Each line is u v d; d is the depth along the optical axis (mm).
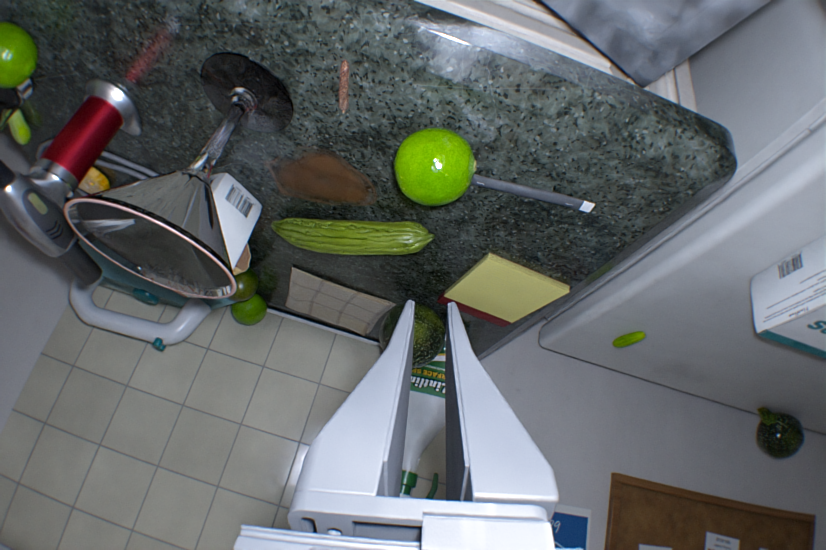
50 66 367
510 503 101
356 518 98
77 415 661
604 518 768
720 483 838
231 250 455
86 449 644
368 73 305
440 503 99
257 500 669
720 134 299
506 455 110
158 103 383
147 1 288
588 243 408
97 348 709
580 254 426
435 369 664
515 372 852
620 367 793
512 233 424
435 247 481
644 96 296
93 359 701
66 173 343
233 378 737
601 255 419
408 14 280
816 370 620
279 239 556
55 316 722
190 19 296
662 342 669
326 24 283
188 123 399
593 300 654
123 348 719
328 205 462
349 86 319
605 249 409
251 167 436
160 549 611
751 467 866
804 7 372
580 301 696
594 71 295
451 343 146
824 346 429
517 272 469
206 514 645
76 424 655
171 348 736
